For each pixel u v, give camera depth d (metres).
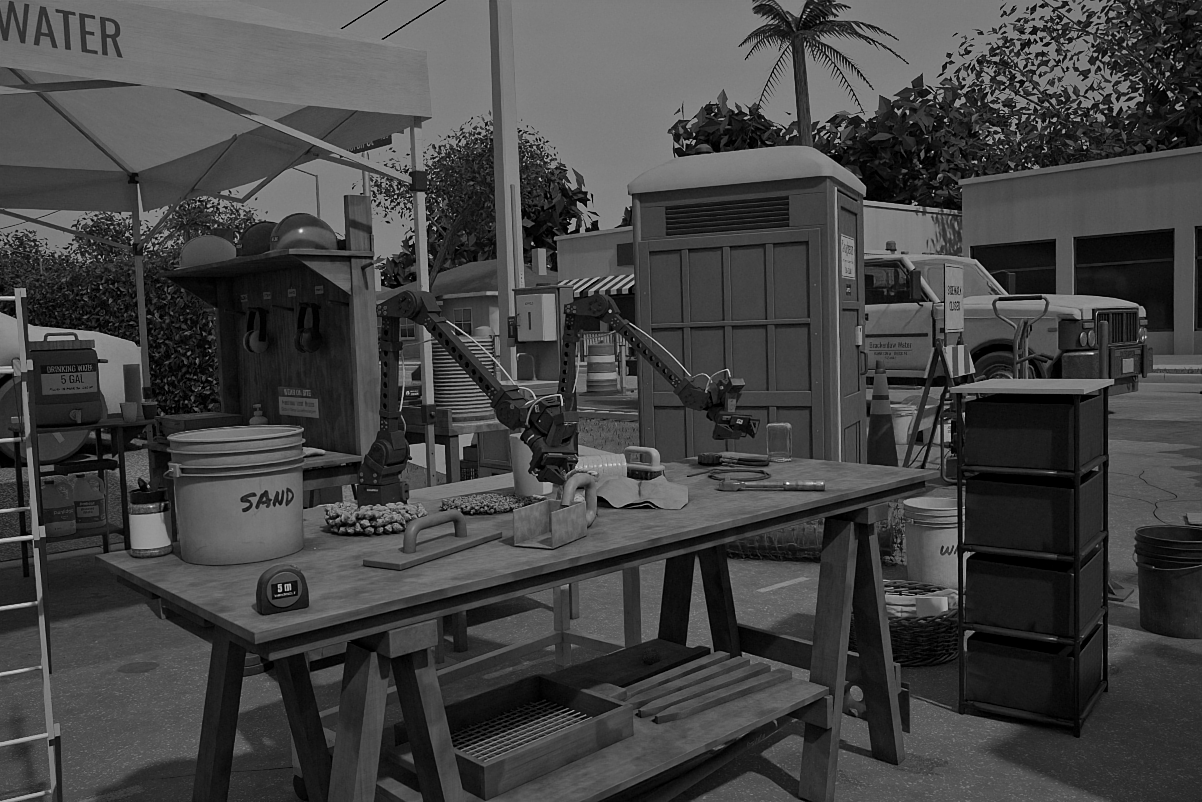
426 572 1.725
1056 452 2.845
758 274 5.853
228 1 3.492
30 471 2.068
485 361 3.894
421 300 2.455
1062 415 2.828
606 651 3.198
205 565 1.836
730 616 3.049
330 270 3.537
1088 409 2.947
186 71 2.954
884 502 2.546
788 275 5.780
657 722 2.295
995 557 3.270
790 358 5.813
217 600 1.585
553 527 1.865
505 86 13.058
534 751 2.031
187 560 1.859
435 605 1.637
